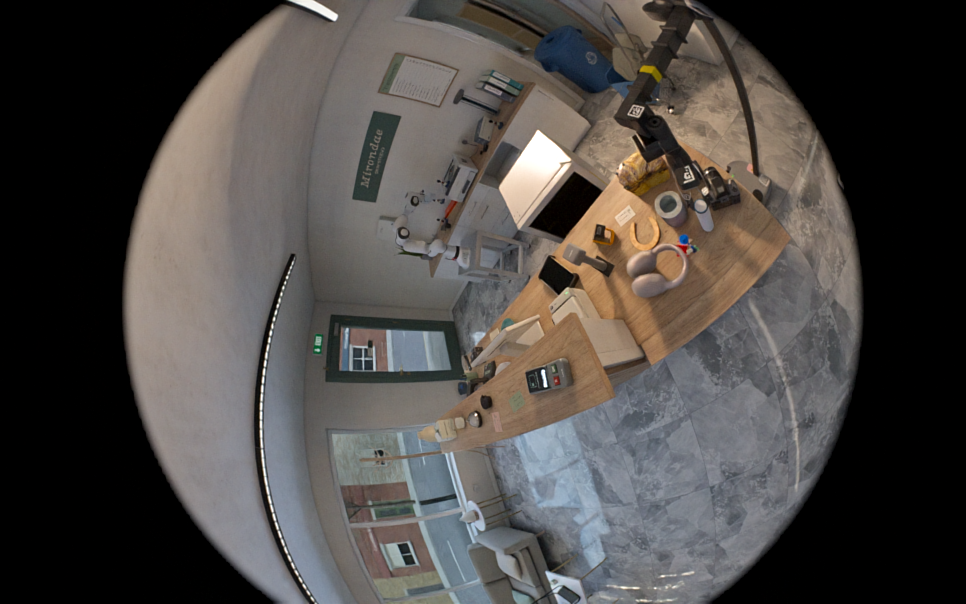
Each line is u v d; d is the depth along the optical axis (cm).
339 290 300.5
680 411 101.7
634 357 66.5
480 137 167.4
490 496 234.6
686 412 97.9
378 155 174.6
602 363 55.7
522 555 138.0
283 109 59.3
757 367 62.2
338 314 307.6
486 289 319.6
